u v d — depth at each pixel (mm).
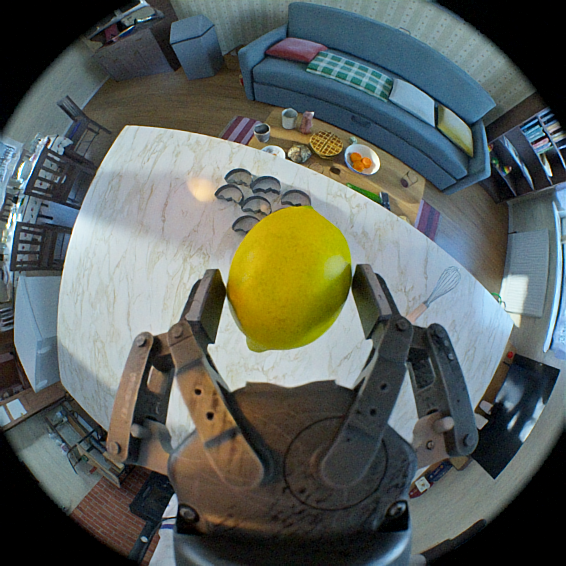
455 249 1338
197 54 921
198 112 1315
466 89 519
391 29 404
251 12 590
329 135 838
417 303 464
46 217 1226
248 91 1155
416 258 461
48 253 905
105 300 470
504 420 564
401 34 407
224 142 455
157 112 1312
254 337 105
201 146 455
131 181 459
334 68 815
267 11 575
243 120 1312
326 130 874
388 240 460
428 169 1159
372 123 1057
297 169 457
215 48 978
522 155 616
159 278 466
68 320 474
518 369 679
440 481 810
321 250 92
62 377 485
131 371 59
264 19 691
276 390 59
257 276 93
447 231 1334
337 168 881
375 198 834
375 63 823
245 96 1308
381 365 55
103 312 471
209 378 55
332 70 823
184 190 459
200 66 1102
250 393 57
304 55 786
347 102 966
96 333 474
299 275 89
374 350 84
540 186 555
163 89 1299
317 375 471
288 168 457
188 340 71
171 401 477
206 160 457
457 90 595
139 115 1311
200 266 465
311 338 105
